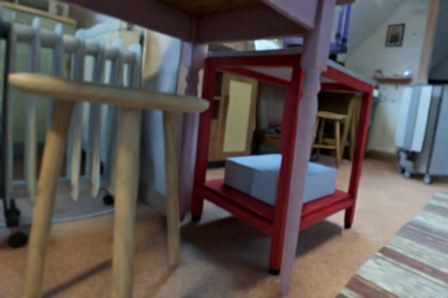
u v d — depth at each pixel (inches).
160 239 30.60
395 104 115.67
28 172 26.47
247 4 26.39
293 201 23.17
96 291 21.27
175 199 24.24
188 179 35.54
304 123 22.40
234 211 30.72
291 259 23.86
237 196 32.84
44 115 55.28
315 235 37.18
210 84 34.82
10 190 25.42
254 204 30.93
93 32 46.65
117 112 32.14
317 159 98.59
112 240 28.94
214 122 62.99
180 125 36.53
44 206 17.91
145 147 41.56
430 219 50.17
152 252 27.86
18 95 51.40
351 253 33.53
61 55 26.55
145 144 41.57
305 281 26.63
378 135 120.65
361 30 121.71
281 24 24.47
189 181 39.04
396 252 35.12
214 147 64.13
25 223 28.76
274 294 24.12
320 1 21.20
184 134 34.14
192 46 32.59
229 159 36.62
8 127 24.10
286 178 25.64
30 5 53.99
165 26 30.06
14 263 22.44
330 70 28.89
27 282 18.10
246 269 27.25
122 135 15.46
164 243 29.89
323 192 37.37
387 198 61.12
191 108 17.97
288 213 23.52
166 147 22.81
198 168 35.49
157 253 27.81
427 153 84.50
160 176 38.16
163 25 29.86
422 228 45.01
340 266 30.23
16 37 24.75
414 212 53.56
